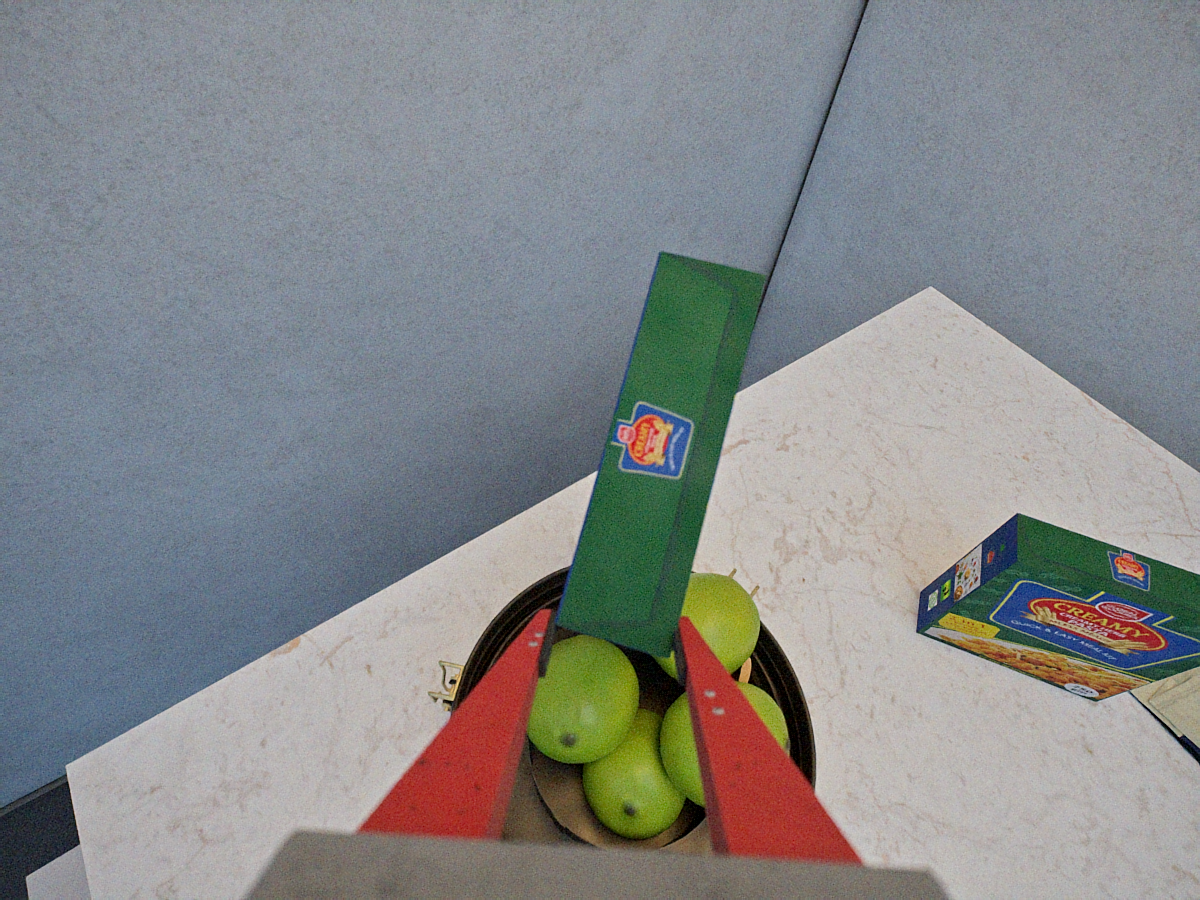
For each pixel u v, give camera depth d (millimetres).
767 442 577
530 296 857
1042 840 400
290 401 760
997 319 825
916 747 429
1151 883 389
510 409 1020
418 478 1018
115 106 469
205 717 419
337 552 1043
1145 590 363
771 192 985
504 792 122
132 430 671
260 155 547
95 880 365
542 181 730
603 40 645
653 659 447
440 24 550
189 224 556
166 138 501
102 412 638
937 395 621
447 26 554
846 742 428
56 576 757
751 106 827
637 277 954
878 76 825
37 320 544
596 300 940
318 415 801
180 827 382
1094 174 669
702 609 352
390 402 856
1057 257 733
